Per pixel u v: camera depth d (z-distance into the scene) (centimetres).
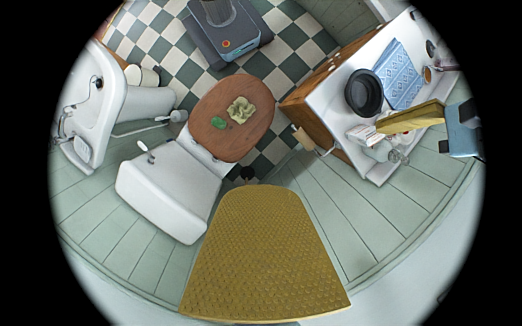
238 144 74.3
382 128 25.0
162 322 24.6
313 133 73.8
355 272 30.3
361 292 25.9
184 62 88.8
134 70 63.1
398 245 25.9
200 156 79.8
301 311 5.4
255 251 9.6
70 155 27.8
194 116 66.7
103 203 34.7
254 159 125.7
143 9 59.9
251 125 71.1
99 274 19.8
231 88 63.2
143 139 75.5
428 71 30.8
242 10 60.4
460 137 10.2
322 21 78.3
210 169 83.4
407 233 25.7
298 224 12.7
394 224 30.2
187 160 70.0
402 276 20.9
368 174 45.7
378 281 24.7
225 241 10.3
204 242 10.0
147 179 41.2
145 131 81.6
